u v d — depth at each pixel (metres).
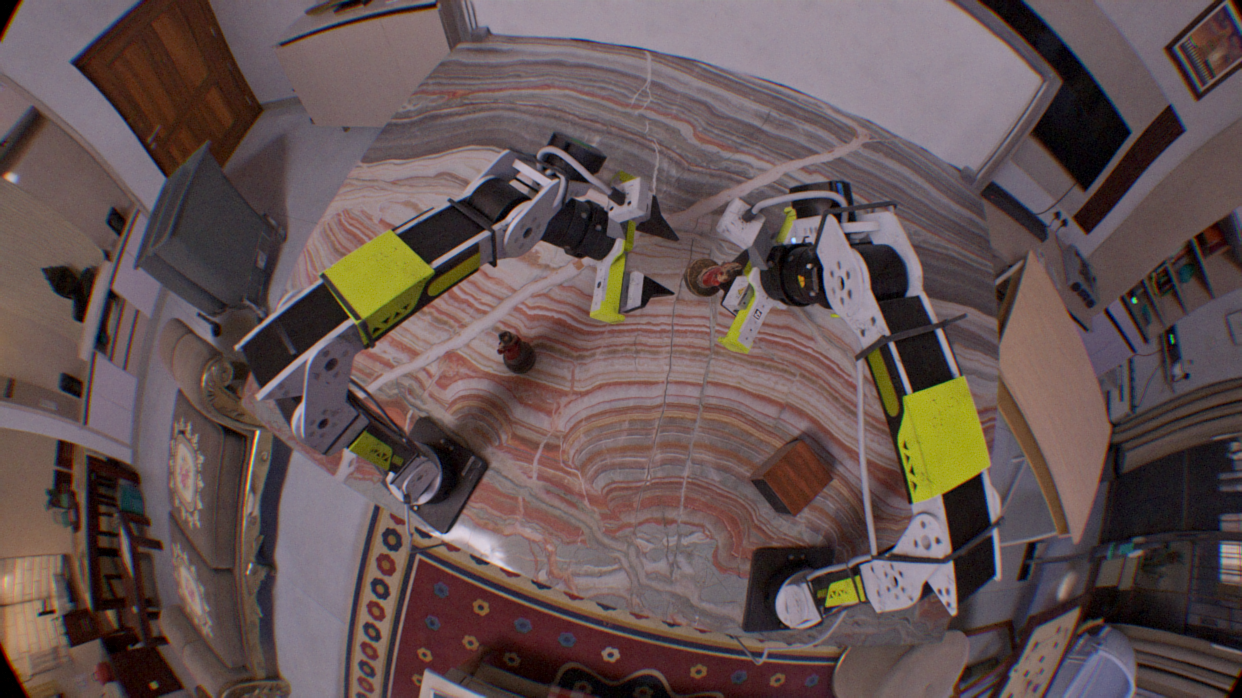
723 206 0.817
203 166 0.929
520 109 0.904
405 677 1.123
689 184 0.833
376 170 0.854
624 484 0.655
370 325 0.281
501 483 0.651
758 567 0.598
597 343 0.726
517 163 0.403
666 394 0.701
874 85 0.818
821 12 0.698
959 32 0.519
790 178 0.847
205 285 1.174
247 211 1.355
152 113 0.764
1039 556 1.149
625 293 0.492
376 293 0.286
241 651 0.741
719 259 0.779
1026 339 0.797
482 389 0.699
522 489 0.650
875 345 0.281
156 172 1.099
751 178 0.843
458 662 1.173
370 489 0.637
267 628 1.085
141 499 1.076
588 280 0.762
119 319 1.015
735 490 0.653
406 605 1.236
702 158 0.857
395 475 0.466
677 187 0.830
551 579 0.605
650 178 0.836
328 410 0.287
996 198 1.177
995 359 0.725
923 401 0.252
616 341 0.728
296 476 1.368
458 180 0.836
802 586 0.469
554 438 0.676
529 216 0.374
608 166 0.845
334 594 1.220
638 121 0.889
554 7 0.903
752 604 0.578
